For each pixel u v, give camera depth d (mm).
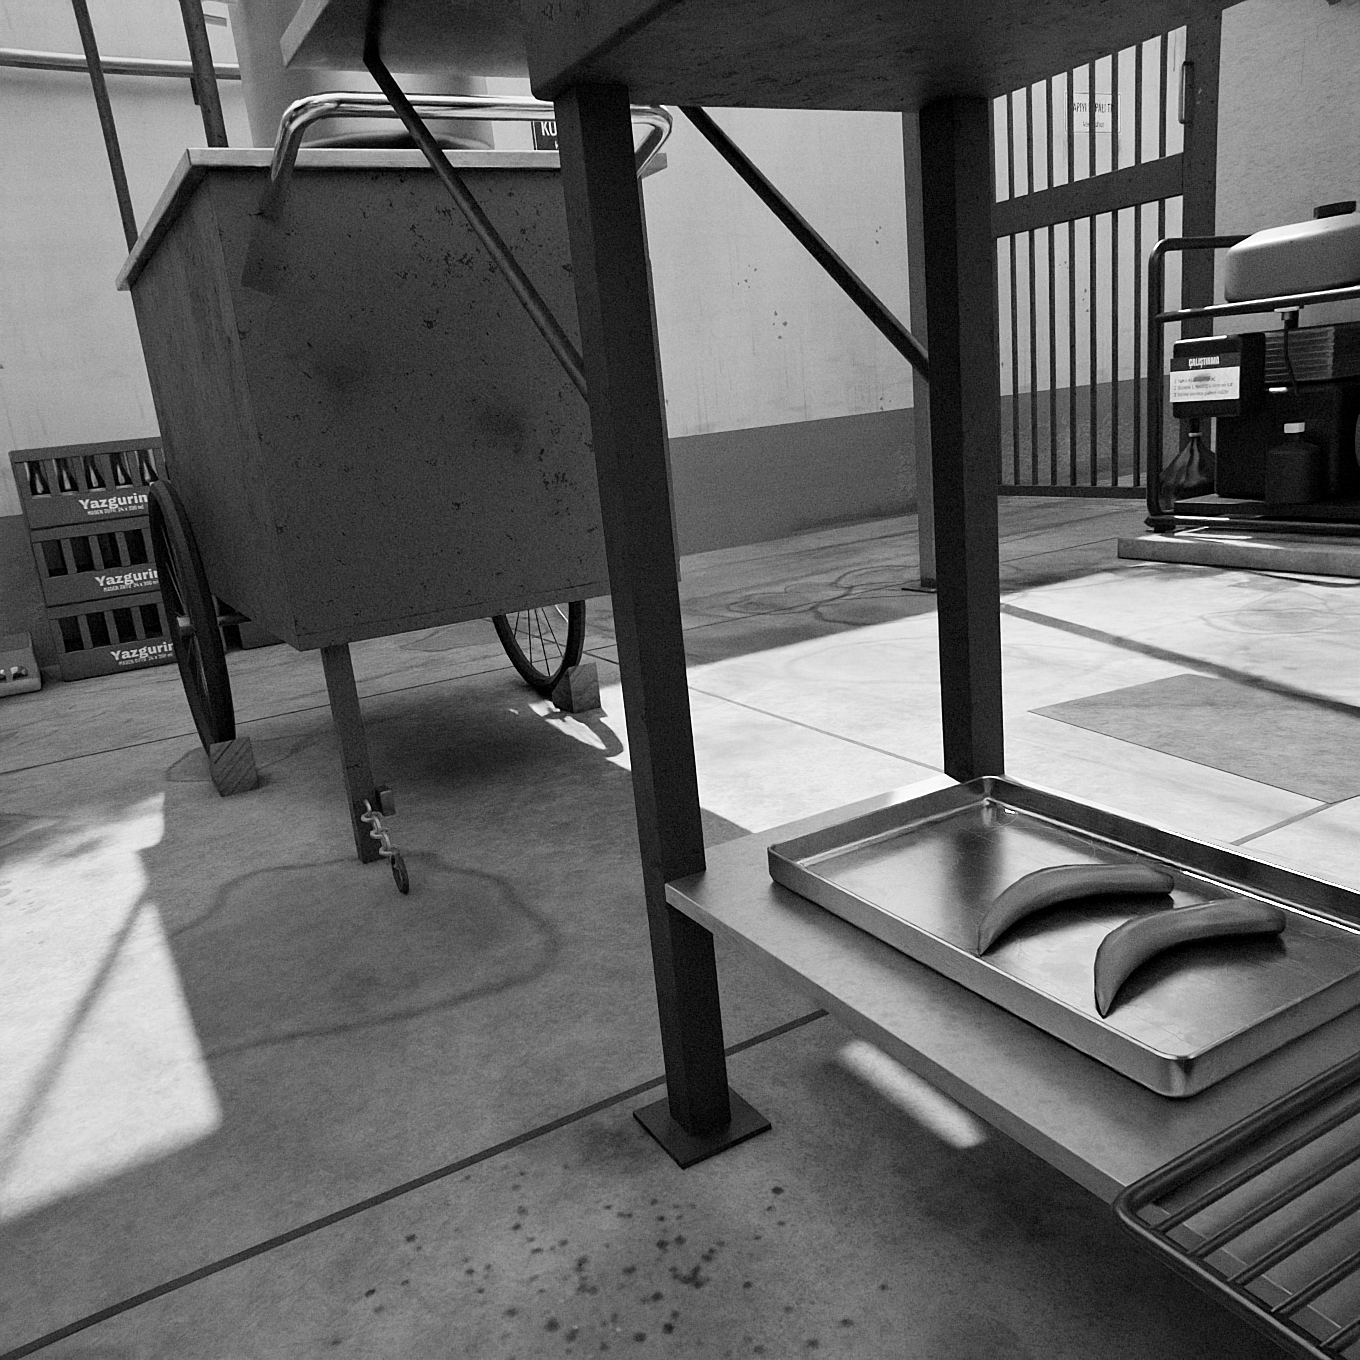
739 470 4207
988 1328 684
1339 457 2822
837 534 4286
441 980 1175
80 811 1867
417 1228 819
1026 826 854
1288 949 647
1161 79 3585
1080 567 3088
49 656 3216
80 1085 1052
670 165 3870
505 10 957
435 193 1379
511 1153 890
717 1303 724
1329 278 2680
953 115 832
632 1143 887
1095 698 1899
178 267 1570
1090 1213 766
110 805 1882
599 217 714
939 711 1920
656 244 3894
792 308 4200
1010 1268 727
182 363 1729
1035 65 765
